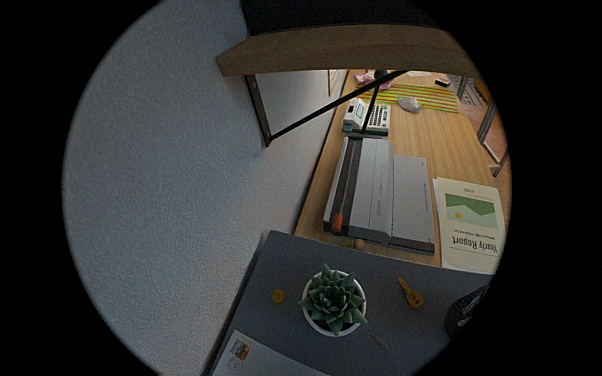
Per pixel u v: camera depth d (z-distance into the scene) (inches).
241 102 10.76
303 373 9.40
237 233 12.42
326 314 8.79
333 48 6.51
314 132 26.98
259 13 9.03
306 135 23.57
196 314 9.62
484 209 19.47
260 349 10.51
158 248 7.17
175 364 8.26
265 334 11.05
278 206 18.41
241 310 12.16
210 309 10.73
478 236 17.83
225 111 9.67
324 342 10.28
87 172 4.59
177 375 8.32
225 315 12.32
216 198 10.05
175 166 7.46
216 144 9.45
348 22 8.20
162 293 7.51
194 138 8.13
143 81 5.65
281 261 13.86
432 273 11.41
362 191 20.65
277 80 14.36
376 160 23.13
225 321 12.40
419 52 5.61
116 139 5.24
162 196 7.09
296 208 24.23
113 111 4.99
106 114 4.82
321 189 25.90
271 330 11.14
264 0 8.47
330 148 30.85
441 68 5.68
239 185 11.84
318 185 26.43
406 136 29.65
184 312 8.79
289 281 12.88
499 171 55.78
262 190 14.81
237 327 11.52
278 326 11.23
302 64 7.31
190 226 8.64
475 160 24.21
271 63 7.66
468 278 10.60
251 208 13.64
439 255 17.86
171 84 6.63
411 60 5.90
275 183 16.93
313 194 25.60
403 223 19.93
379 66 6.44
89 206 4.74
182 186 7.93
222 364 10.19
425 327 9.63
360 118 31.68
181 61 6.79
